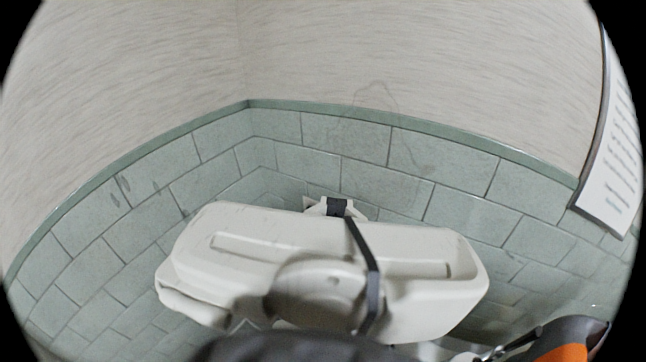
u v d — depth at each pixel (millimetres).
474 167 271
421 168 335
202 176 454
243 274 86
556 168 160
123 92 233
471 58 194
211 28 331
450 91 242
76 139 172
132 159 288
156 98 299
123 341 263
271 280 86
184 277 87
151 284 366
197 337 527
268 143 542
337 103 370
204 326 554
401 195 390
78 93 148
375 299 73
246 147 551
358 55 294
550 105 136
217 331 619
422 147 315
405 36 234
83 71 140
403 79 277
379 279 76
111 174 252
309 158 484
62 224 157
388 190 402
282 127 480
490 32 151
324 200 179
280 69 396
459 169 290
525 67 141
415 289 71
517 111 184
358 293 82
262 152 579
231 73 430
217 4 308
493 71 182
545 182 185
